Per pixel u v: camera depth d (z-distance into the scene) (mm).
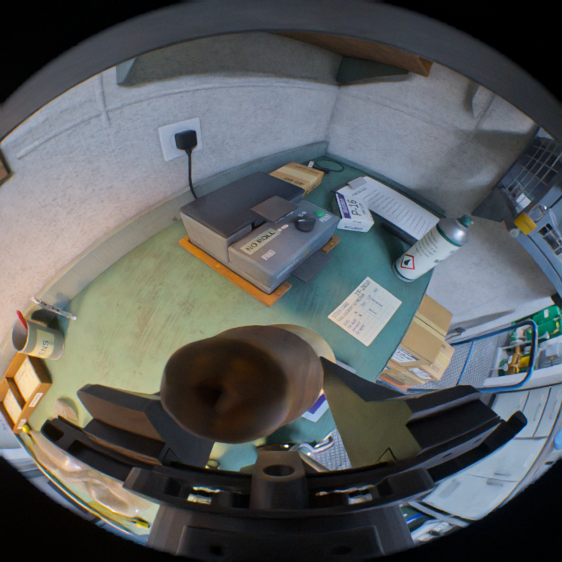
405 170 558
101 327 280
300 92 344
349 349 318
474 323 818
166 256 370
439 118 324
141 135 216
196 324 312
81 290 306
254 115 343
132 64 60
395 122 427
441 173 480
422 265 343
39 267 208
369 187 580
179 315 316
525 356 902
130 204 313
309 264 368
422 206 586
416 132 416
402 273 392
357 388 69
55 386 193
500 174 330
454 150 385
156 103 178
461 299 793
